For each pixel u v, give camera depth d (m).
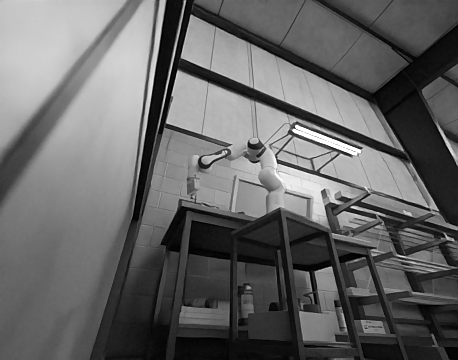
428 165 5.228
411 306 2.963
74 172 0.162
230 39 5.581
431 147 5.262
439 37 5.700
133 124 0.373
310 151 4.268
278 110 4.707
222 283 2.148
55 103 0.108
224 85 4.353
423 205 4.962
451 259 3.784
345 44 6.014
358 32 5.760
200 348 1.805
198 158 1.623
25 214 0.111
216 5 5.434
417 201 4.948
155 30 0.349
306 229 1.217
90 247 0.286
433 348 1.825
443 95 7.157
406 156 5.865
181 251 1.281
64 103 0.117
